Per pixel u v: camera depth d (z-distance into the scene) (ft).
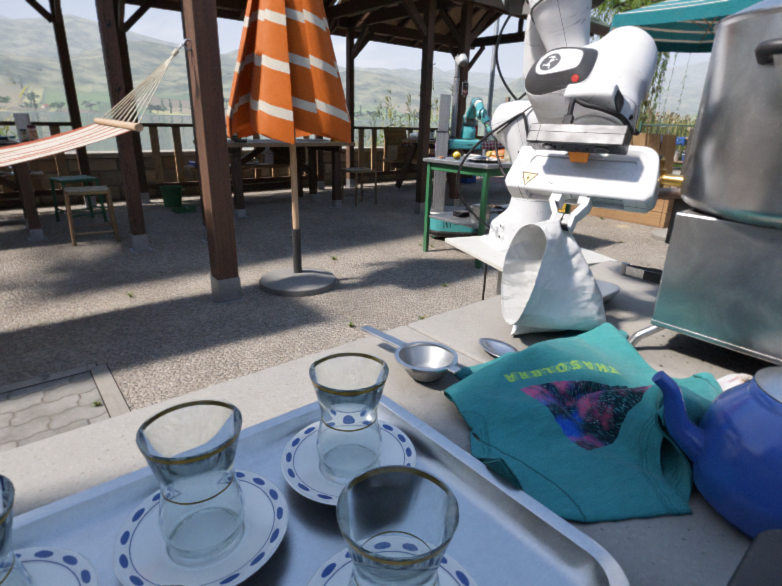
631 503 1.227
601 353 1.965
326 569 0.965
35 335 7.333
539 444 1.447
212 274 8.823
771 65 1.526
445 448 1.333
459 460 1.291
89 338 7.293
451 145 13.318
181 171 18.842
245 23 7.994
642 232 15.887
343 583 0.953
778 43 1.377
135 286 9.537
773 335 1.728
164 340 7.307
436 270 11.147
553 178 2.156
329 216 16.882
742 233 1.741
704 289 1.875
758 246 1.711
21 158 5.859
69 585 0.924
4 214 15.708
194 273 10.423
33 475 1.282
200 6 7.213
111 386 6.023
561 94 2.301
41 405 5.597
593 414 1.544
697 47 16.169
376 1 17.367
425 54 15.982
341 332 7.771
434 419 1.583
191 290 9.413
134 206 11.561
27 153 6.410
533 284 2.151
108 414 5.468
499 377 1.695
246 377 1.802
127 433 1.465
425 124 16.708
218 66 7.616
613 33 2.252
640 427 1.412
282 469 1.237
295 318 8.256
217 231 8.363
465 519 1.170
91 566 0.950
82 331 7.518
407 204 19.765
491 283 10.363
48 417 5.383
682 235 1.899
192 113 11.972
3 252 11.532
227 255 8.603
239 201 16.008
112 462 1.341
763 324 1.745
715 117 1.738
